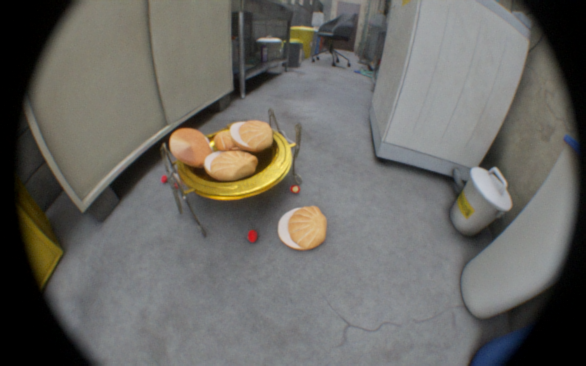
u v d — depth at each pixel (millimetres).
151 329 260
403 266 454
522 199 367
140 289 328
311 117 1121
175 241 461
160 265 396
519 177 399
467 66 432
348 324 340
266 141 544
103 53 313
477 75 432
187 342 265
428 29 414
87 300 230
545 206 159
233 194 418
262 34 2257
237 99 1297
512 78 358
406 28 496
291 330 328
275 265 452
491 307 240
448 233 535
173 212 535
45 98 164
